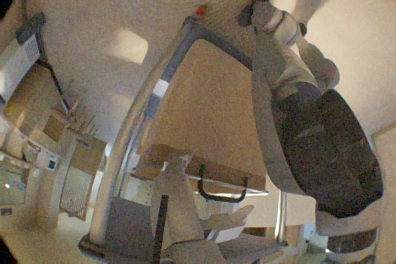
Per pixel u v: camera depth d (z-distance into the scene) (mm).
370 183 72
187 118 315
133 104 230
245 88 492
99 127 2018
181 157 197
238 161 353
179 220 99
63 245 955
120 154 190
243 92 474
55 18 378
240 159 359
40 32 406
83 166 2297
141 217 419
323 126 84
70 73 920
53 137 1337
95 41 654
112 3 442
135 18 547
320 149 84
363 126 885
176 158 188
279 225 321
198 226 102
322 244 2350
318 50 330
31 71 594
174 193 118
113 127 1887
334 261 70
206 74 408
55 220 1322
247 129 417
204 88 383
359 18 241
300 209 875
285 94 150
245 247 262
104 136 2394
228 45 507
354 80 566
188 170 273
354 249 53
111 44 691
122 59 806
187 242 80
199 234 96
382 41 223
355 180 71
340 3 250
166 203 99
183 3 482
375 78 448
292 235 1400
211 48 479
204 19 551
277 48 185
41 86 719
